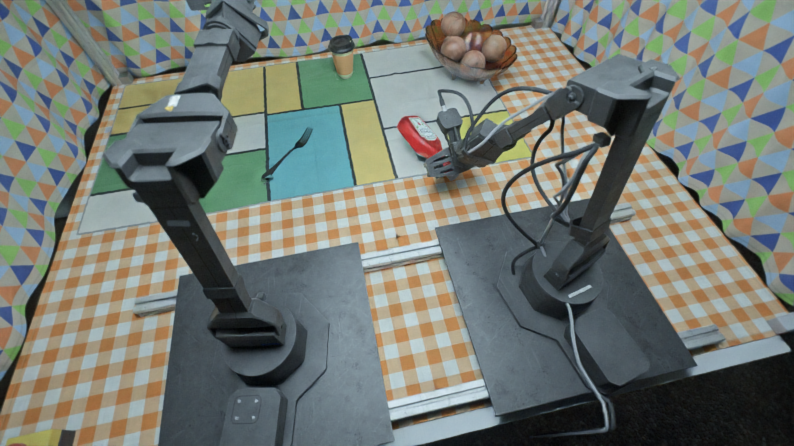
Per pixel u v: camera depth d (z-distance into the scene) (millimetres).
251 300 516
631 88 376
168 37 1121
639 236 820
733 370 1442
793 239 719
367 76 1160
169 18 1070
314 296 715
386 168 944
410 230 838
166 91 1134
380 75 1162
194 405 611
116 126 1048
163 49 1148
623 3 1006
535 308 675
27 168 818
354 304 705
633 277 727
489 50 1040
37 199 838
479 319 685
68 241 836
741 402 1379
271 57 1445
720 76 776
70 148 928
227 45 464
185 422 597
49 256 811
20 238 751
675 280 760
